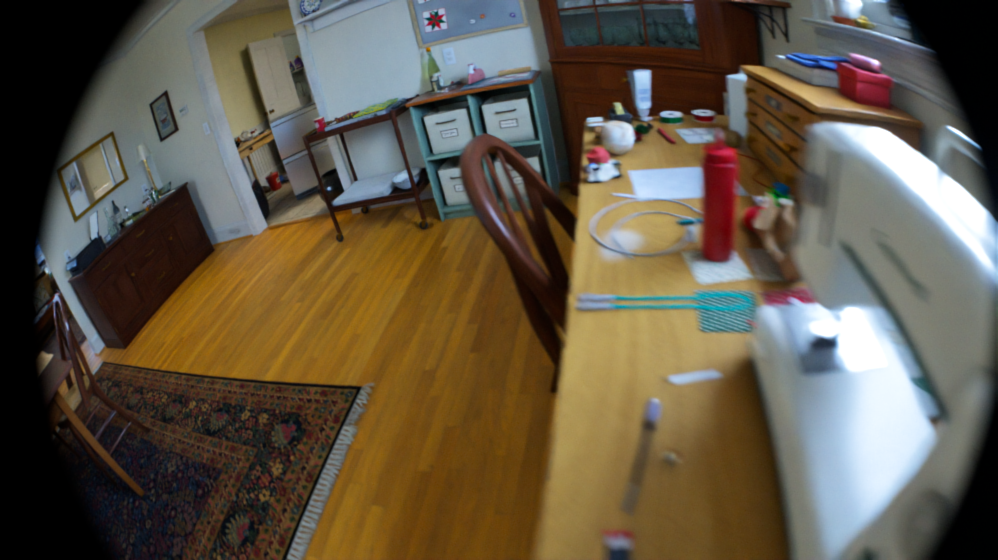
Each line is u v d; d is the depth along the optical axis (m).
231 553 1.096
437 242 2.577
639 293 0.626
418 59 2.504
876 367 0.333
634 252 0.713
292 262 2.838
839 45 0.768
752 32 1.315
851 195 0.249
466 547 1.101
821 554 0.223
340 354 1.903
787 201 0.682
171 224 3.022
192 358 2.135
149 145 3.060
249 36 4.283
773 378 0.380
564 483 0.413
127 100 2.616
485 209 0.746
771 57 1.313
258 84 4.491
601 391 0.499
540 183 1.075
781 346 0.392
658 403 0.467
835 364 0.353
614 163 0.953
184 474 1.403
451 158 2.847
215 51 3.748
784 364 0.375
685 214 0.785
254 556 1.093
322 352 1.940
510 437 1.396
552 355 0.937
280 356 1.977
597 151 0.988
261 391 1.780
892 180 0.196
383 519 1.206
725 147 0.566
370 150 2.959
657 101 1.856
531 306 0.846
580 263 0.715
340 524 1.201
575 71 2.163
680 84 1.689
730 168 0.551
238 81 4.290
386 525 1.187
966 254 0.127
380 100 2.710
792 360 0.375
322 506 1.257
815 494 0.263
